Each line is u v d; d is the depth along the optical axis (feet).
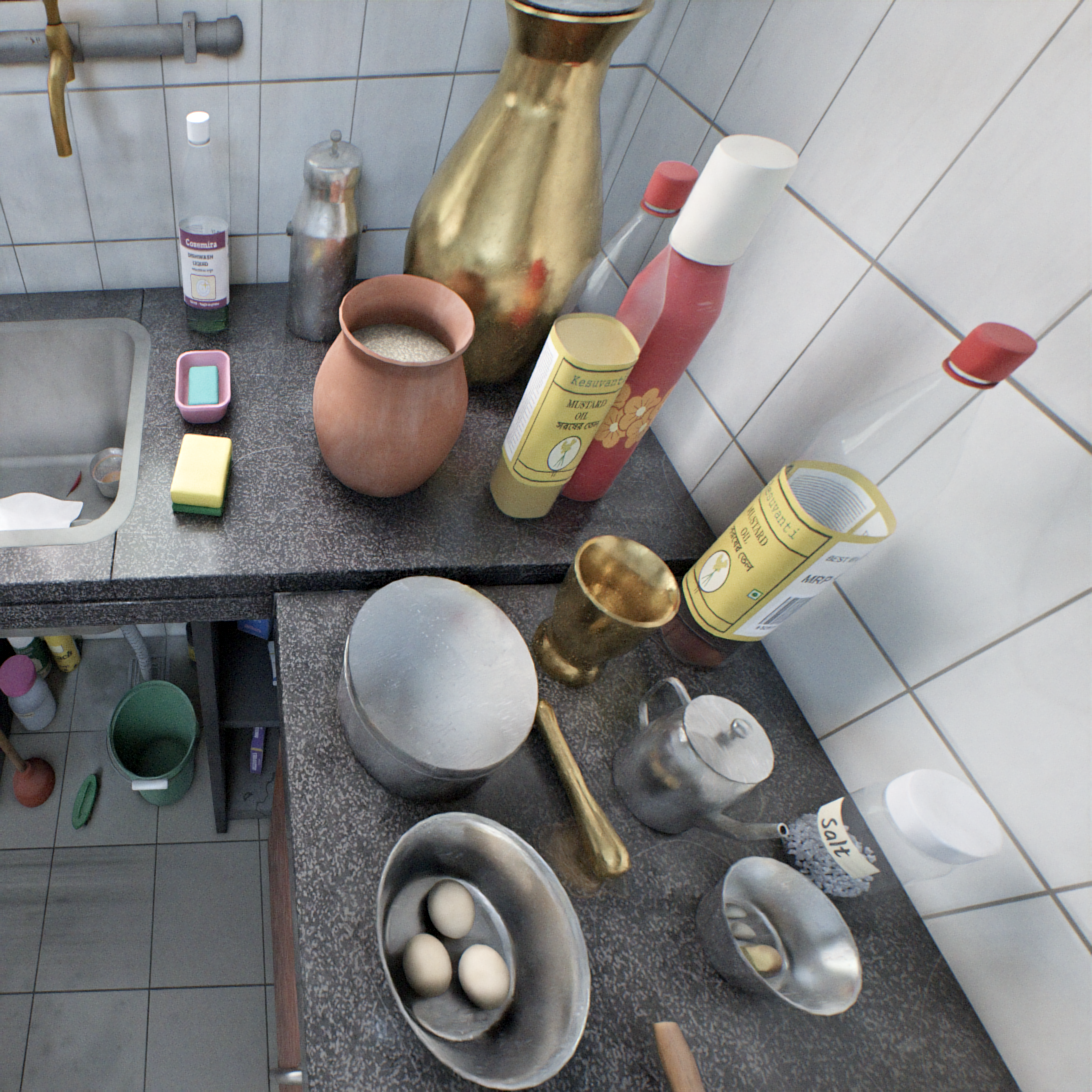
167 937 4.019
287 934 2.493
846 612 1.587
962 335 1.323
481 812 1.588
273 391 2.454
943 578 1.369
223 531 2.051
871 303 1.508
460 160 2.021
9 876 4.254
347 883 1.503
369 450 1.853
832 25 1.589
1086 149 1.127
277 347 2.617
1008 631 1.256
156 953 3.970
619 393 1.772
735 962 1.291
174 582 1.969
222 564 1.974
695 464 2.091
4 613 2.060
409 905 1.468
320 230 2.293
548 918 1.298
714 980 1.371
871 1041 1.303
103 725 4.862
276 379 2.496
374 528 2.041
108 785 4.592
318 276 2.413
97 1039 3.722
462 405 1.860
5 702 4.764
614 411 1.812
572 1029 1.146
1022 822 1.240
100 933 4.043
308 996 1.375
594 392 1.640
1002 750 1.270
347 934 1.441
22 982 3.898
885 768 1.500
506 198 1.923
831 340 1.610
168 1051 3.681
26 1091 3.592
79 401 3.009
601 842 1.446
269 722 3.211
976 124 1.290
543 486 1.911
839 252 1.584
